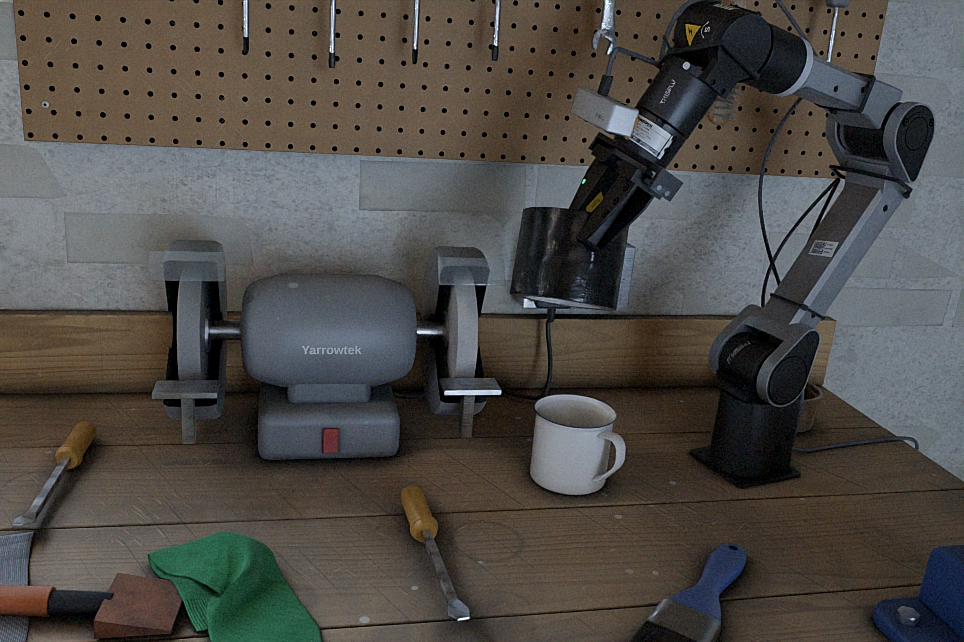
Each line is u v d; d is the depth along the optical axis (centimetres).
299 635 64.8
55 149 96.7
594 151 84.8
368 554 76.2
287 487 86.2
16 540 73.7
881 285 125.2
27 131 93.4
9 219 98.0
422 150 102.9
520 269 85.1
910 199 121.5
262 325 87.5
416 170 105.8
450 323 94.1
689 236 116.3
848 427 111.5
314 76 97.7
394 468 91.7
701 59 77.7
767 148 101.2
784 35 79.2
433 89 100.9
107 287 102.7
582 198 84.0
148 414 99.6
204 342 89.0
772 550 81.8
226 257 104.5
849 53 110.1
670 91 77.4
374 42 97.8
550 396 93.4
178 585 67.8
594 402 93.3
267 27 95.0
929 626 69.6
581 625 68.9
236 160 101.1
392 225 107.5
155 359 104.0
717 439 96.3
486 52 100.8
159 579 68.4
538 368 115.0
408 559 76.0
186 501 82.2
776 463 96.6
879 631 70.9
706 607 69.9
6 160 96.0
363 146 101.3
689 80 76.9
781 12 106.5
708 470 96.7
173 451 91.5
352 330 88.9
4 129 95.0
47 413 97.8
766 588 75.7
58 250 100.2
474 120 103.0
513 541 80.0
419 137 102.3
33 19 90.0
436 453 95.8
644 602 72.5
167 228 102.0
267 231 104.5
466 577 74.1
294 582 71.5
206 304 90.9
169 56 93.9
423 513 79.1
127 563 72.2
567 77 103.6
